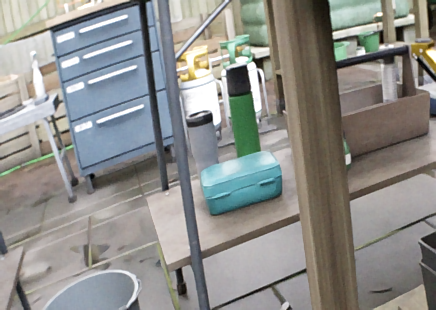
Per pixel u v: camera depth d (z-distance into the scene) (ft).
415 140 4.712
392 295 4.507
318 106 2.075
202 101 9.356
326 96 2.077
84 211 8.000
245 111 4.452
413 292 2.759
